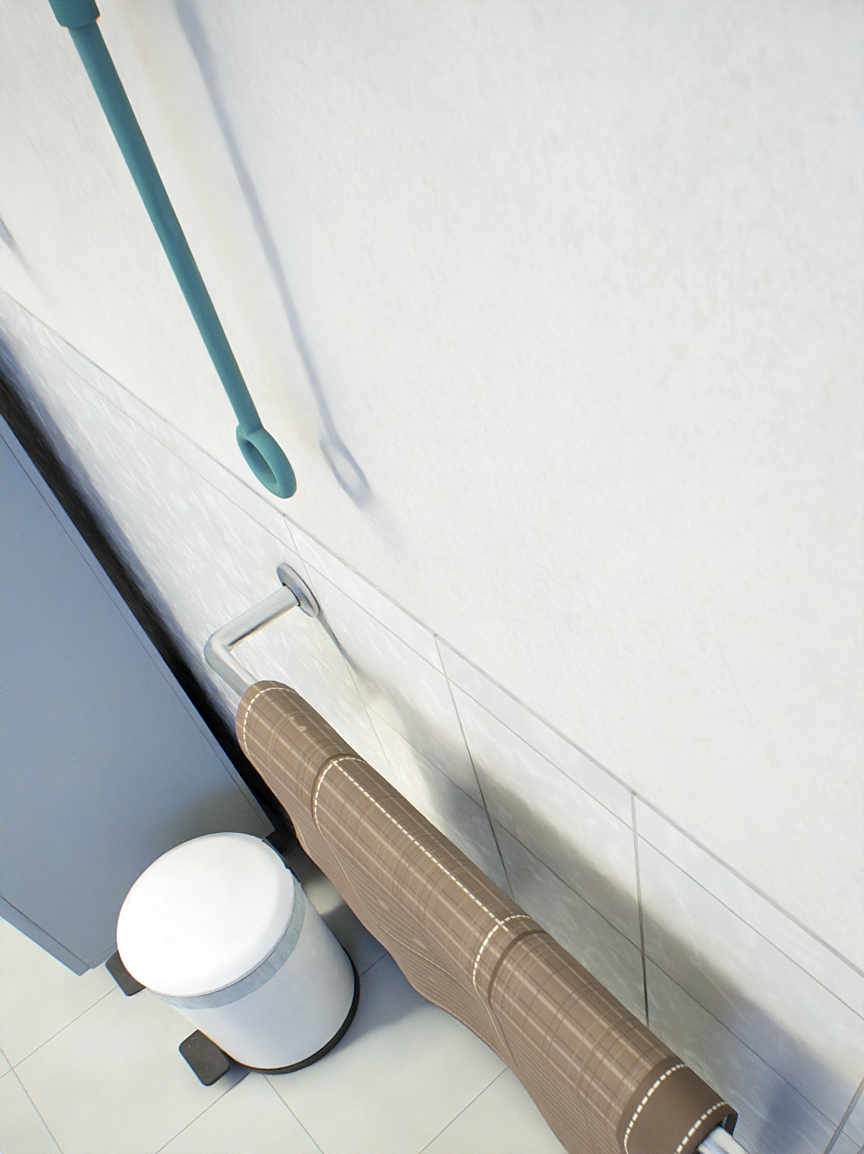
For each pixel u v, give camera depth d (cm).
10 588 113.6
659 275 23.6
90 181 48.6
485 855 75.8
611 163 22.5
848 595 25.8
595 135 22.4
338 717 84.9
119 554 123.9
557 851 60.3
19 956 173.5
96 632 124.9
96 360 70.6
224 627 64.3
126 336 61.0
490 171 25.8
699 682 34.5
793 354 22.1
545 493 34.3
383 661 62.9
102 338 65.6
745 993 50.8
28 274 69.7
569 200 24.3
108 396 73.9
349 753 57.7
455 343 32.5
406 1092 153.3
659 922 54.1
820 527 24.9
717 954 50.3
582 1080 46.4
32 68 45.1
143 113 39.3
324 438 46.7
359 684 71.6
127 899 136.3
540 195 25.0
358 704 76.0
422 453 39.7
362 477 46.2
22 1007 167.7
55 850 140.1
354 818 54.7
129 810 145.8
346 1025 159.0
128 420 74.0
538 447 32.7
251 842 139.5
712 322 23.3
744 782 36.7
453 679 54.4
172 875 135.6
